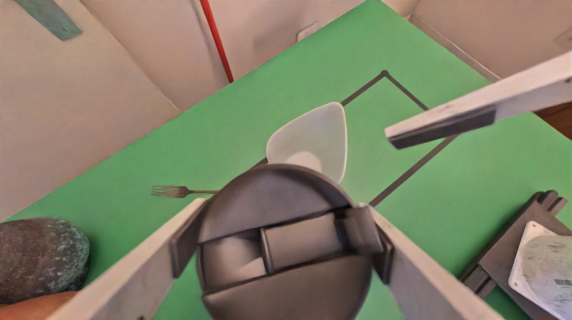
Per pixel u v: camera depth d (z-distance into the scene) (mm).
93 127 533
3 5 301
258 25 761
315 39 567
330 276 75
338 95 508
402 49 552
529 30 1086
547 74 57
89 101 477
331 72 530
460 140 466
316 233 82
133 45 563
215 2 605
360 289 70
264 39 832
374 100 502
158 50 614
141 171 450
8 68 354
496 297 369
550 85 58
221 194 83
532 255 337
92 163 623
